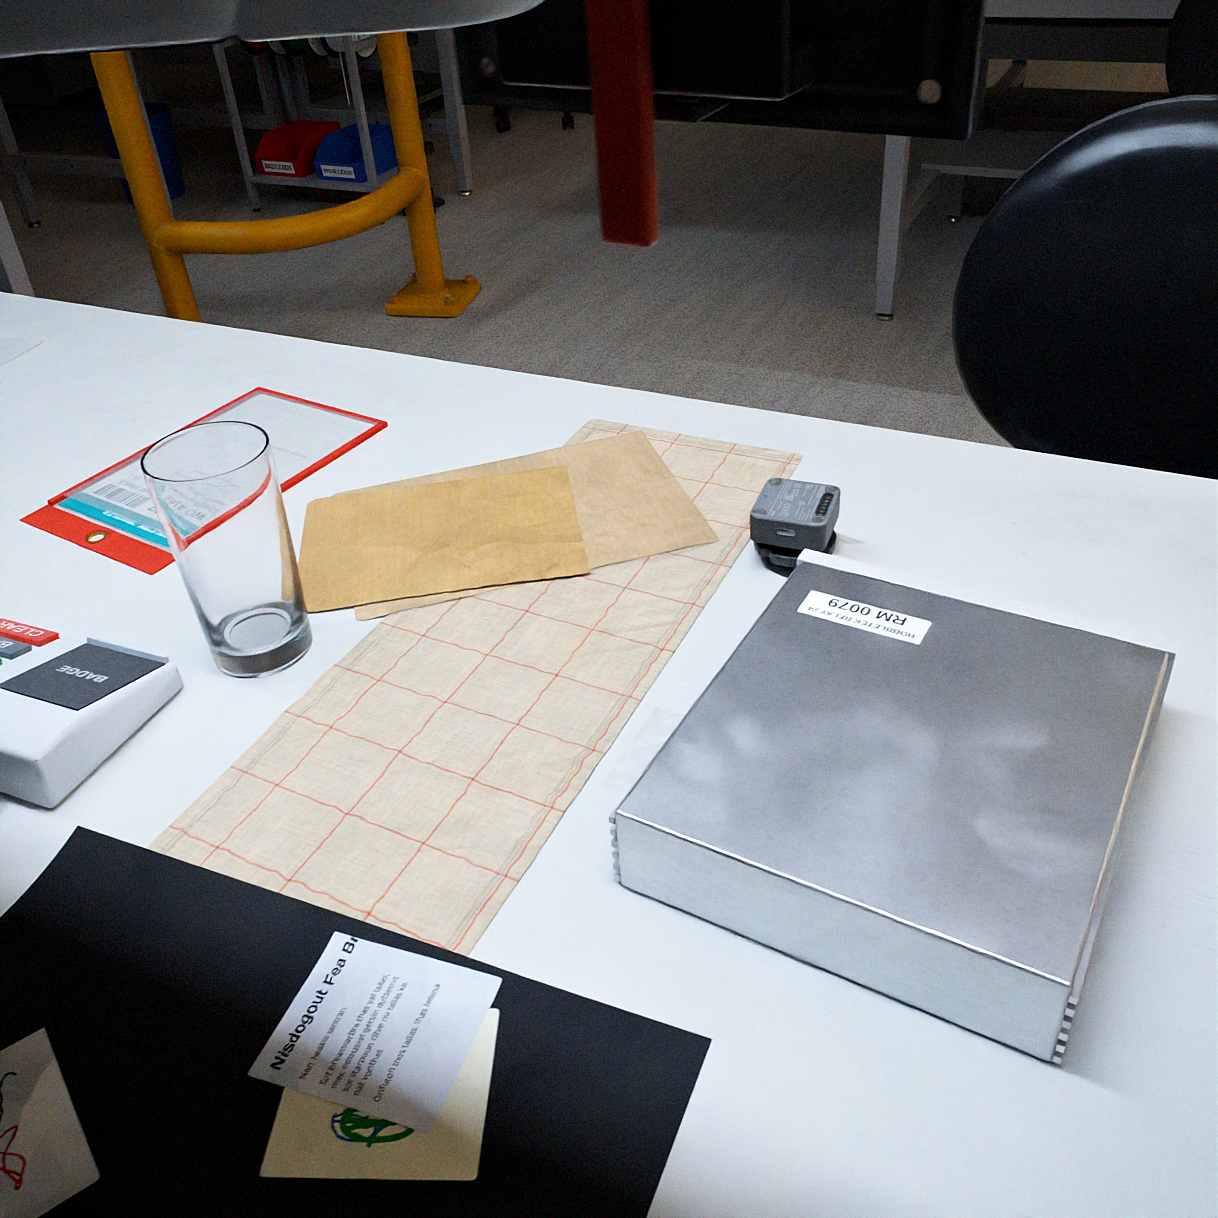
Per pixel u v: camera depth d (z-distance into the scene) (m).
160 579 0.822
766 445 0.921
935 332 3.040
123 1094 0.493
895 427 2.633
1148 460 1.202
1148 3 2.470
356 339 3.270
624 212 0.227
